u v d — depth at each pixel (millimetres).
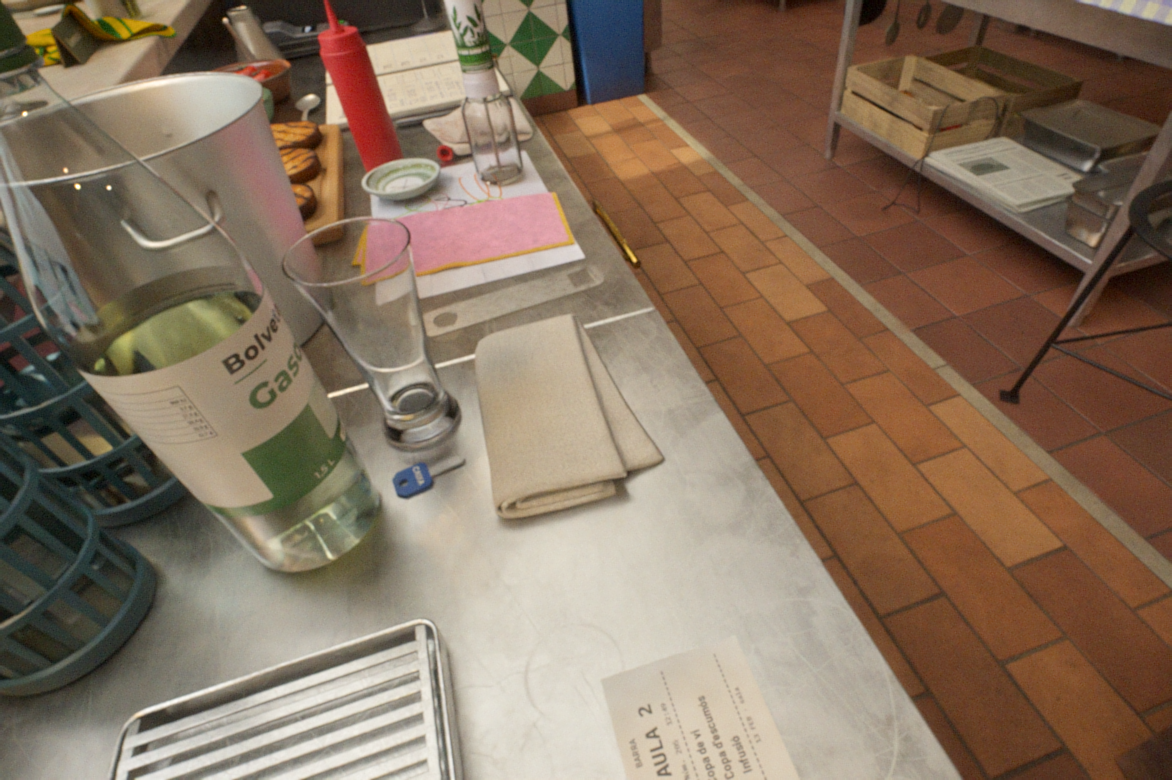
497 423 459
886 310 1893
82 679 363
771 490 416
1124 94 2858
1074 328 1767
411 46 1229
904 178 2472
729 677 332
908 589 1255
